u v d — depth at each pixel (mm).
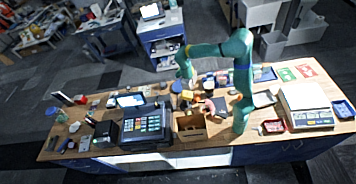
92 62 3884
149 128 1136
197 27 3709
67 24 5784
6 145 2874
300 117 1010
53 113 1444
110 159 1630
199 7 4295
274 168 1688
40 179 2275
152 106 1223
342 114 1008
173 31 2280
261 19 2311
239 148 1205
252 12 2218
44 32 4890
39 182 2249
